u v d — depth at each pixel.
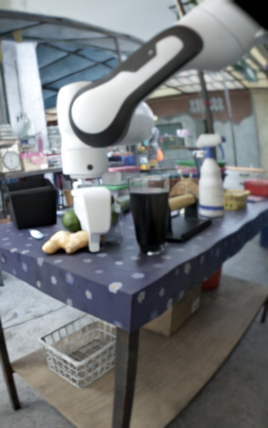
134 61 0.313
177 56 0.279
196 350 0.953
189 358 0.921
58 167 2.531
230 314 1.113
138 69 0.313
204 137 0.686
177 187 0.999
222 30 0.241
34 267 0.594
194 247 0.515
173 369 0.890
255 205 0.852
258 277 1.848
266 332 1.225
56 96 7.325
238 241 0.622
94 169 0.504
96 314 0.462
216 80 5.019
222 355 0.881
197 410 0.920
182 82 5.666
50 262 0.547
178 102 7.233
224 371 1.076
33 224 0.847
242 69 2.298
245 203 0.828
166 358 0.955
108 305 0.432
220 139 0.658
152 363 0.948
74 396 0.866
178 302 1.057
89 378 0.940
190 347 0.979
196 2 1.356
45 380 0.964
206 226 0.641
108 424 0.727
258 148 5.557
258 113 5.194
